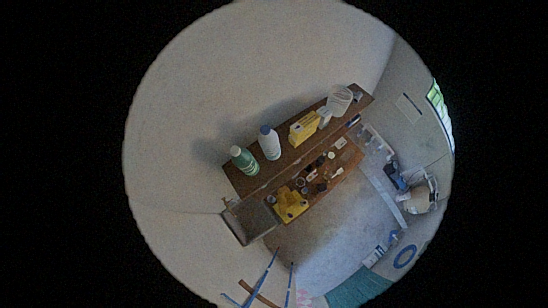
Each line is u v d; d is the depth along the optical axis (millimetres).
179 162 444
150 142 260
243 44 270
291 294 909
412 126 1305
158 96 195
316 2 173
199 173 607
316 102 861
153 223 347
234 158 493
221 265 662
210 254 670
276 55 380
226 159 700
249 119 587
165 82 186
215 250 766
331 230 1920
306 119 634
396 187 1848
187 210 770
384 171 1977
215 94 363
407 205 1547
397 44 605
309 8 211
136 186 250
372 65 874
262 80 449
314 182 1379
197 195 740
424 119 1011
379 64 939
